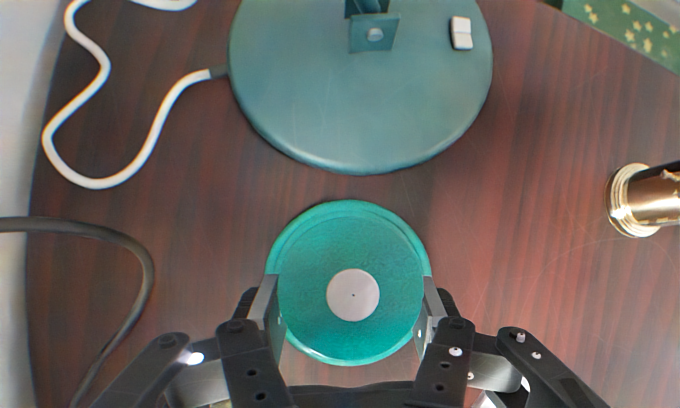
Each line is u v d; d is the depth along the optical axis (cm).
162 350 8.1
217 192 18.0
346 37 16.0
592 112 25.8
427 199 23.3
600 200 28.2
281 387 7.6
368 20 13.9
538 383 11.1
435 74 19.1
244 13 14.1
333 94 17.3
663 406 36.8
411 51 17.8
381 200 22.1
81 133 13.2
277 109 16.7
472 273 25.9
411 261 12.9
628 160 28.2
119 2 11.3
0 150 10.4
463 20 18.2
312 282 11.7
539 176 25.7
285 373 22.6
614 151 27.5
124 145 14.7
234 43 14.5
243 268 19.9
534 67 23.2
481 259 25.8
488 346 12.6
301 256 11.4
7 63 8.3
